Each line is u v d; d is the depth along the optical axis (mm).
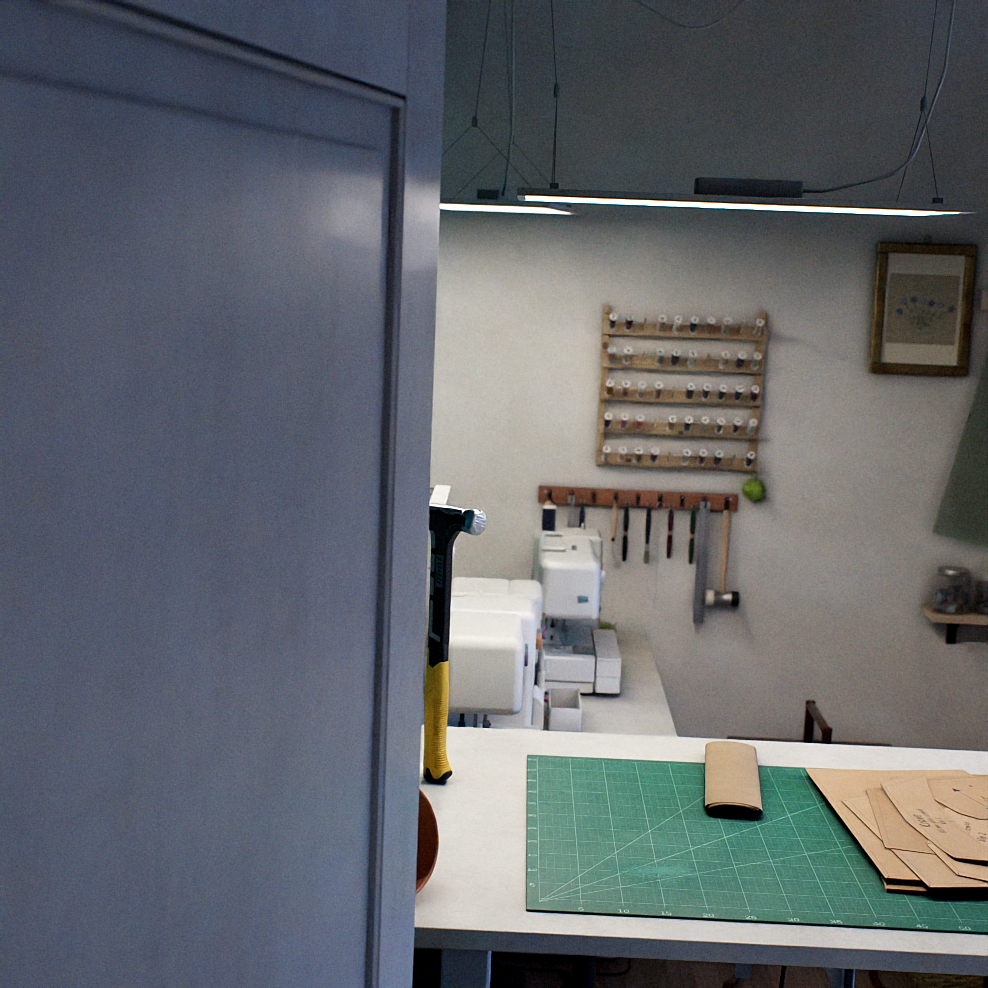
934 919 1995
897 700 4283
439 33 1411
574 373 4177
